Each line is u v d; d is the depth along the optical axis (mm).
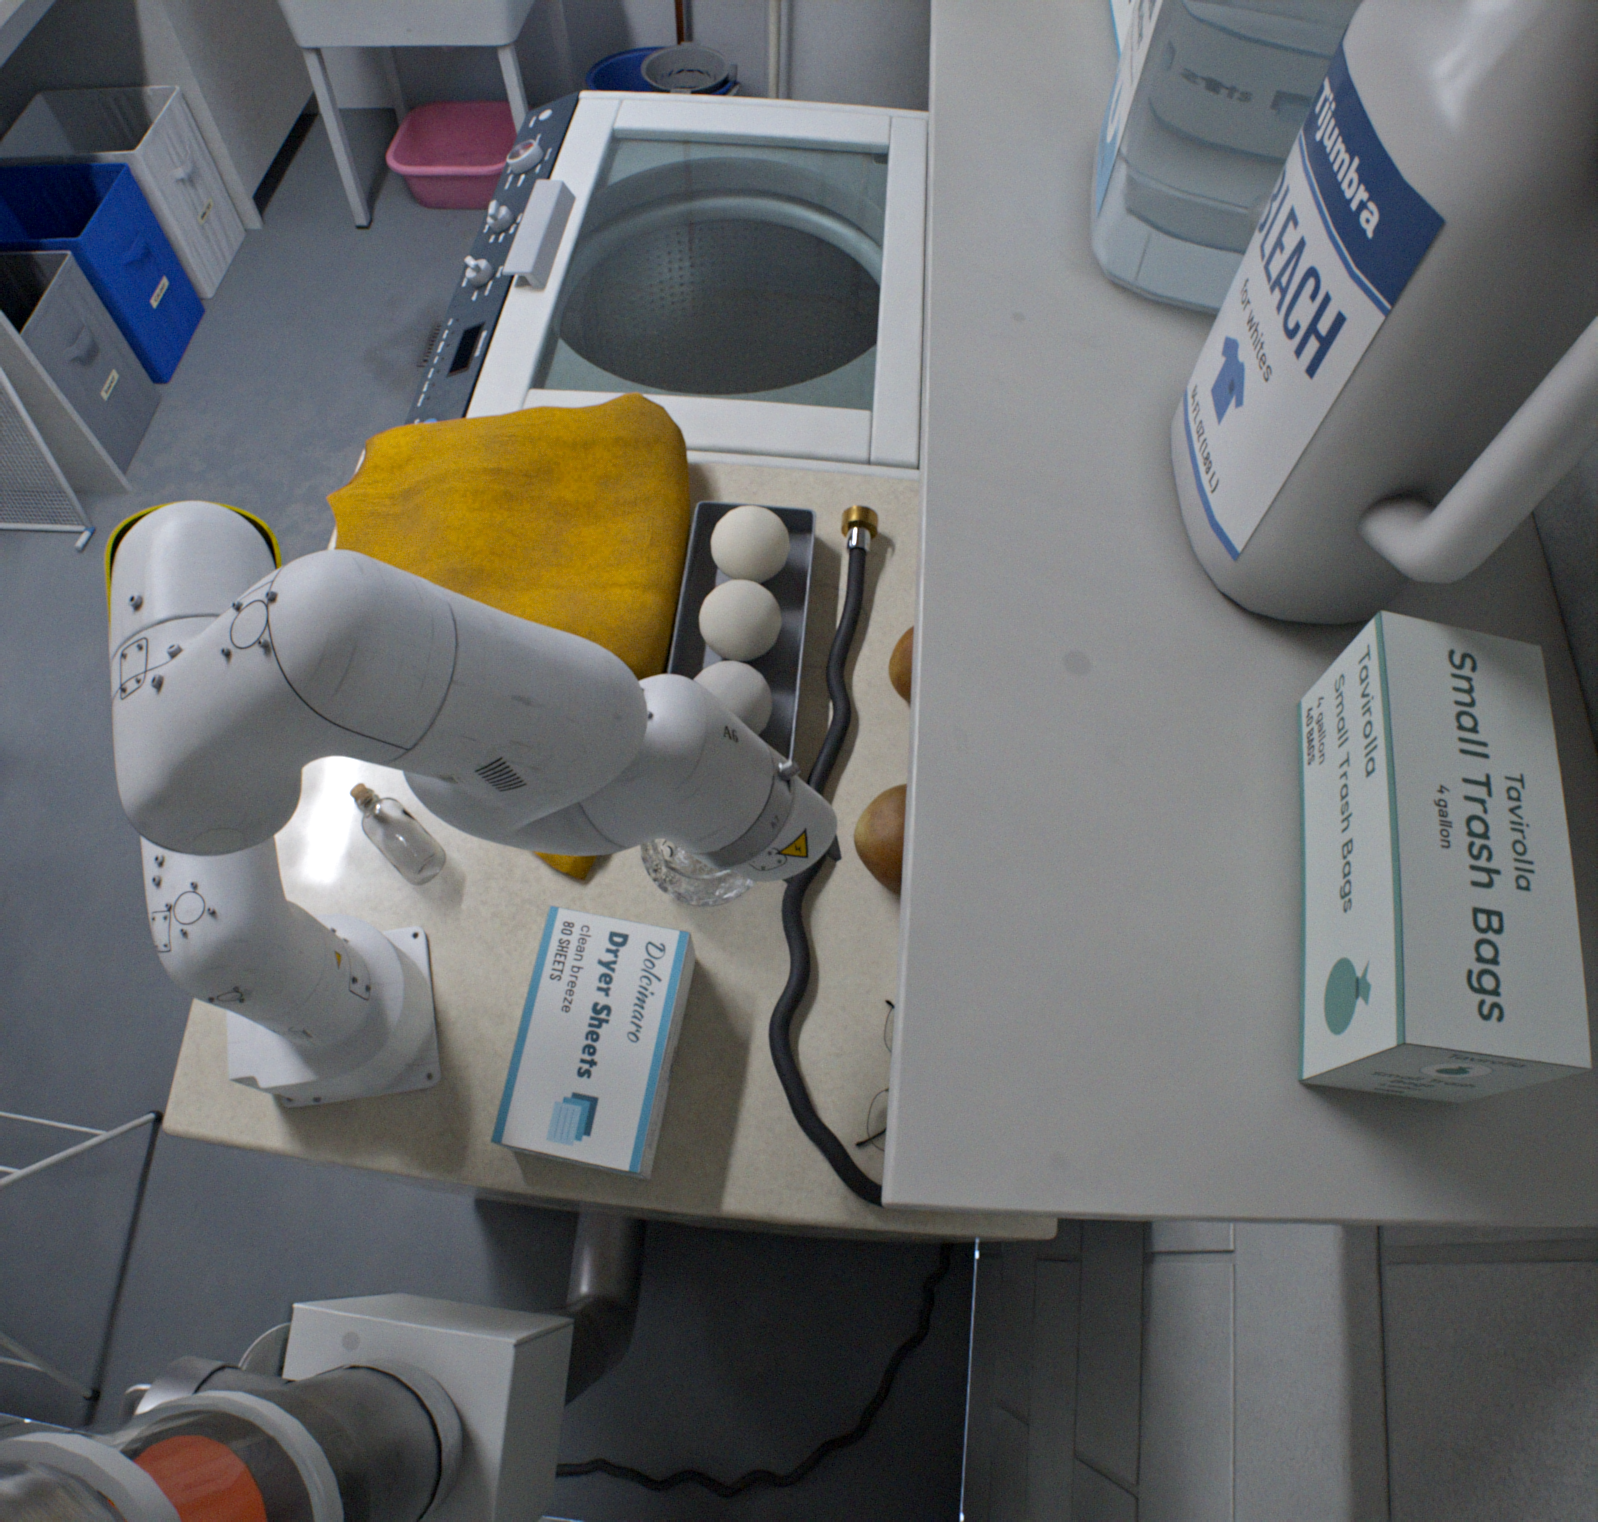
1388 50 269
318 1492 391
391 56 2516
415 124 2584
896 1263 1635
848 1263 1634
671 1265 1625
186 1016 1753
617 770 507
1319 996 348
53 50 2105
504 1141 715
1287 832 389
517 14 2076
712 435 1098
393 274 2506
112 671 423
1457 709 332
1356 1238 560
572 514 961
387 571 398
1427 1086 331
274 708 374
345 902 852
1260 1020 360
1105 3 628
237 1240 1607
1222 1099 349
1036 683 411
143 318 2207
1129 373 482
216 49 2236
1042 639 420
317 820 880
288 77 2570
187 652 391
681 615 939
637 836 590
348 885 858
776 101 1358
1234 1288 715
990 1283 1509
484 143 2679
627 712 497
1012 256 513
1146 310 501
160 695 394
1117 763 399
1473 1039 287
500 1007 822
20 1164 1634
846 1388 1554
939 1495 1490
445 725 418
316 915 769
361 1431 471
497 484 956
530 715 451
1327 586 397
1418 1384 477
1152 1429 813
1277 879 381
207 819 407
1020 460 457
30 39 2078
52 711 1988
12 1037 1721
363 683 380
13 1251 1575
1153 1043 356
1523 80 236
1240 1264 705
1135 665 416
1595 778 403
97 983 1769
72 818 1896
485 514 949
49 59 2125
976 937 370
